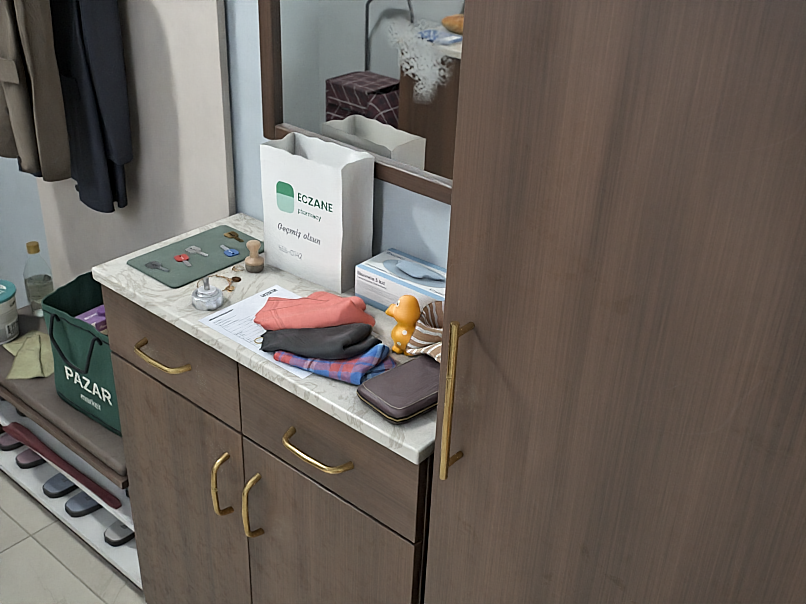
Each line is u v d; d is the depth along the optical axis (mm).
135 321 1690
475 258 1089
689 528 1023
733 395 927
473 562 1293
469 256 1094
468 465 1228
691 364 946
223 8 1751
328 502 1482
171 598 2030
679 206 892
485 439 1188
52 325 2016
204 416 1647
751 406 918
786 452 910
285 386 1423
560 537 1161
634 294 961
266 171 1646
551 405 1092
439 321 1506
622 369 1006
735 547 991
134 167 2123
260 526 1655
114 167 2068
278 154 1613
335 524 1491
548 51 926
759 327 882
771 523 951
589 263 985
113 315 1738
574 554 1156
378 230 1706
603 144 923
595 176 942
